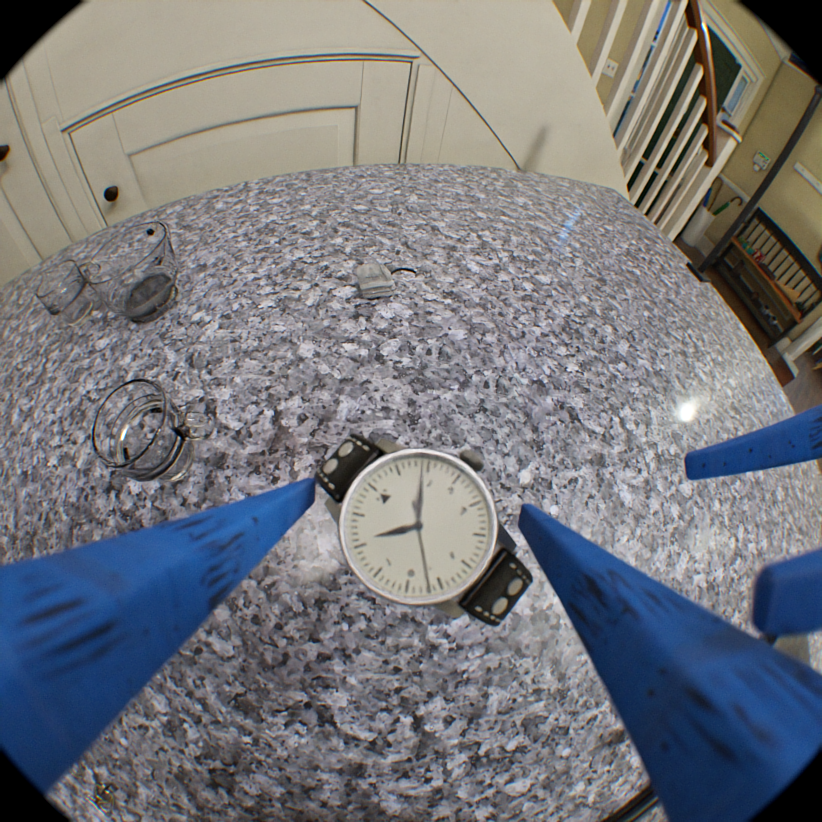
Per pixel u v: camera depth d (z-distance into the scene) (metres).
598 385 0.345
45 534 0.185
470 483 0.087
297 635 0.202
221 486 0.245
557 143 0.671
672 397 0.359
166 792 0.103
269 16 0.253
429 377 0.319
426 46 0.389
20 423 0.225
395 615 0.219
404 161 0.642
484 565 0.075
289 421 0.280
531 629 0.222
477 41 0.389
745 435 0.069
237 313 0.330
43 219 0.332
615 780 0.145
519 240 0.465
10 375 0.247
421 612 0.222
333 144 0.552
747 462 0.067
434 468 0.089
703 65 0.369
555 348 0.361
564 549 0.066
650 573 0.250
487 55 0.422
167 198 0.489
